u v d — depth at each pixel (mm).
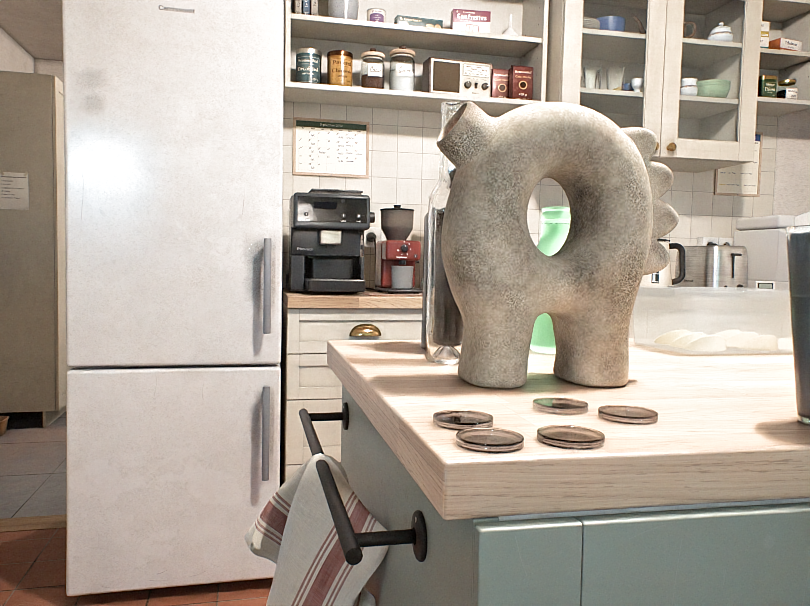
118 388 2002
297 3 2510
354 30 2589
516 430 516
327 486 669
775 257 2783
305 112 2728
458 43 2716
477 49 2787
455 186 700
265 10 2031
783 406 631
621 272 698
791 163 3238
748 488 482
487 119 691
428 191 2858
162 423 2035
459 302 716
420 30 2581
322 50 2711
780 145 3219
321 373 2212
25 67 5094
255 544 746
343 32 2614
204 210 2026
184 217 2014
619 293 700
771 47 3010
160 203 1998
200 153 2014
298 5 2511
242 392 2081
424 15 2793
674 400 646
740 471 480
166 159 1994
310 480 750
